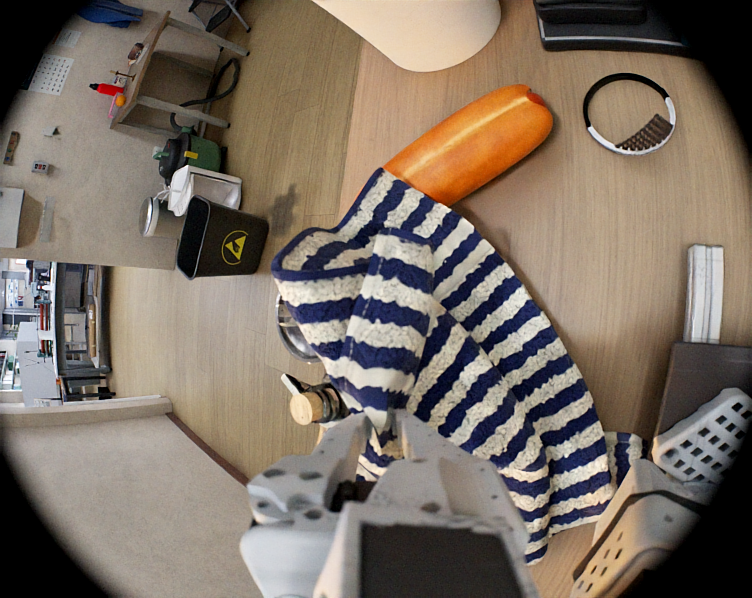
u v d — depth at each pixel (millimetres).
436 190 209
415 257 155
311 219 1595
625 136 161
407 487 74
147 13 1782
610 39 148
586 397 160
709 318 119
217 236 1530
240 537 1327
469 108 193
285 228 1699
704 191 131
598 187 175
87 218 1864
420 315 155
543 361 179
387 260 153
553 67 186
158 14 1862
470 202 225
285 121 1762
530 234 201
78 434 1704
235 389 1926
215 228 1505
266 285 1767
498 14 202
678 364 124
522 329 190
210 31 2161
